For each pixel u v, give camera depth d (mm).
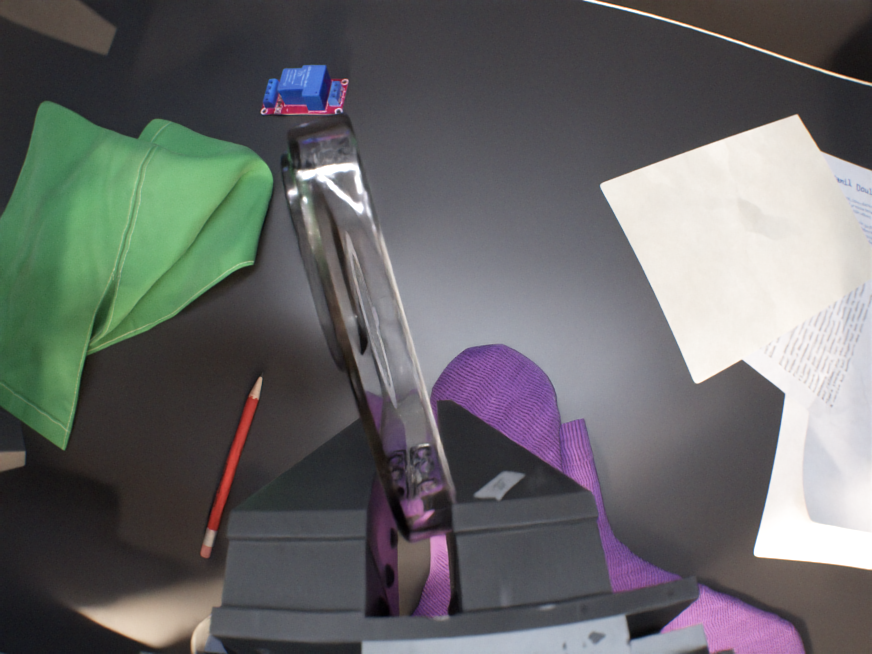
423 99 360
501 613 73
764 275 331
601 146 351
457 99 359
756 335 324
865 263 329
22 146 371
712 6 339
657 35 368
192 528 313
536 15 372
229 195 346
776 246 334
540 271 336
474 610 76
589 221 341
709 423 316
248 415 319
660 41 367
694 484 310
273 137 359
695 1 340
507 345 329
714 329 326
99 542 312
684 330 326
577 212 342
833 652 283
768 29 341
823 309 324
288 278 340
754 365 321
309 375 329
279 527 85
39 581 307
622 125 353
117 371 333
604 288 333
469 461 112
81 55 386
